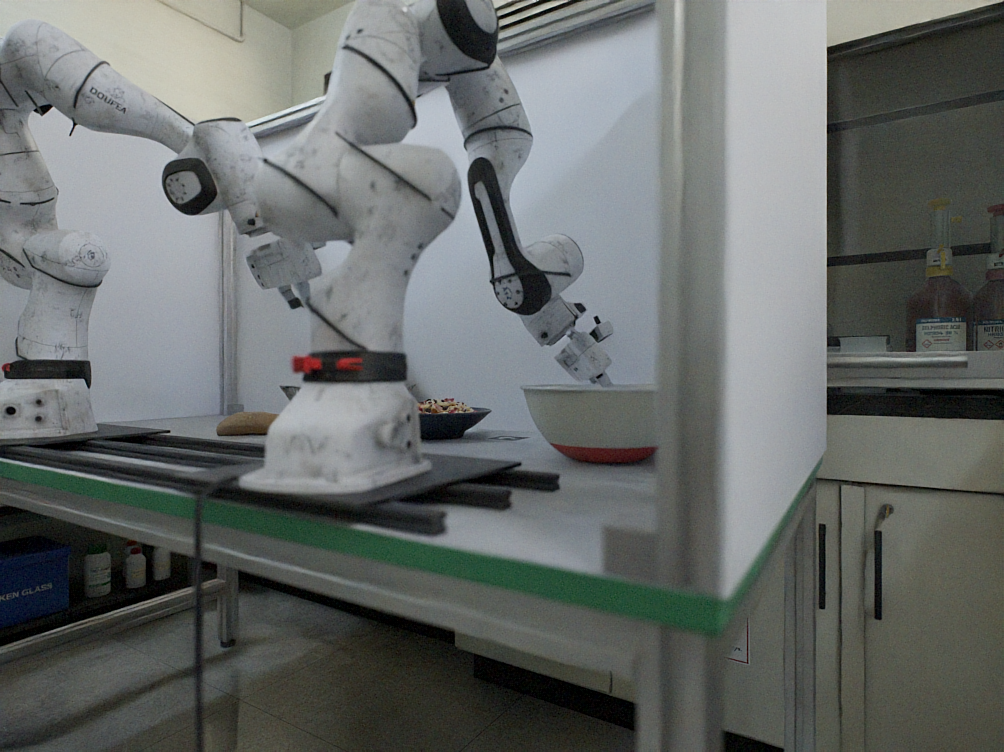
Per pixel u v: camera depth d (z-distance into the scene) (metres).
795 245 0.684
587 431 0.881
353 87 0.724
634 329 1.295
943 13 1.114
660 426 0.402
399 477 0.654
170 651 1.964
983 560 1.092
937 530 1.129
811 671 1.066
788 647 1.086
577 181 1.365
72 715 1.599
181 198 0.976
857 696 1.194
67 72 0.948
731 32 0.384
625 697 1.463
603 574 0.427
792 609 1.082
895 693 1.165
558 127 1.390
